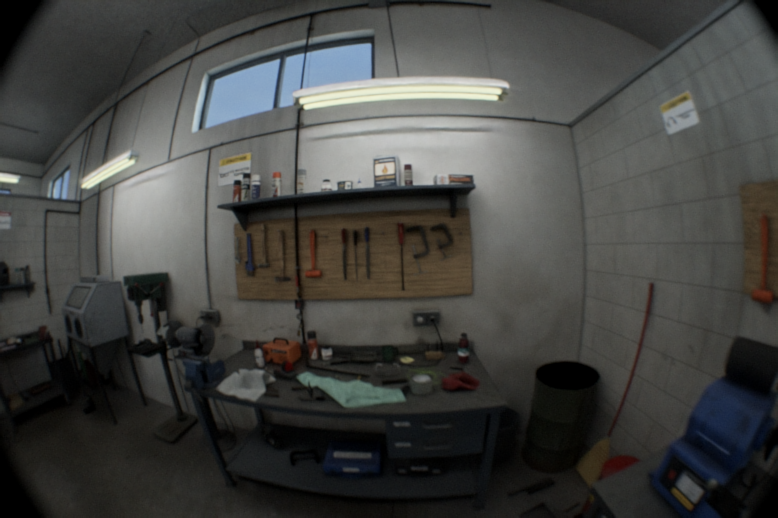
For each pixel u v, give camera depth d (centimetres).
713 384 36.7
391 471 143.8
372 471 137.2
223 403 200.2
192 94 189.4
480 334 188.2
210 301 195.9
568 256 183.1
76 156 202.2
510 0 173.0
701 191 67.8
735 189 45.9
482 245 185.6
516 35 175.7
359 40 191.5
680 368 79.2
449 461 150.2
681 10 75.9
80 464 58.6
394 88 127.7
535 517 98.6
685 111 64.5
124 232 198.8
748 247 41.1
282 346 169.7
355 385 133.8
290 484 124.4
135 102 193.0
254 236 189.8
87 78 129.3
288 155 188.2
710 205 63.2
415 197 186.0
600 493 49.5
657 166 96.3
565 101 177.2
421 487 127.5
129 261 199.7
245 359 172.2
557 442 134.3
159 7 110.6
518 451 168.0
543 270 184.4
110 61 135.6
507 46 176.9
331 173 187.6
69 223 183.1
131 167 195.7
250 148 189.2
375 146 185.5
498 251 185.3
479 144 182.5
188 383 109.3
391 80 126.8
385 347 183.1
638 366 114.1
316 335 192.9
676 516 20.6
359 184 174.1
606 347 150.3
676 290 89.6
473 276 186.7
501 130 181.3
